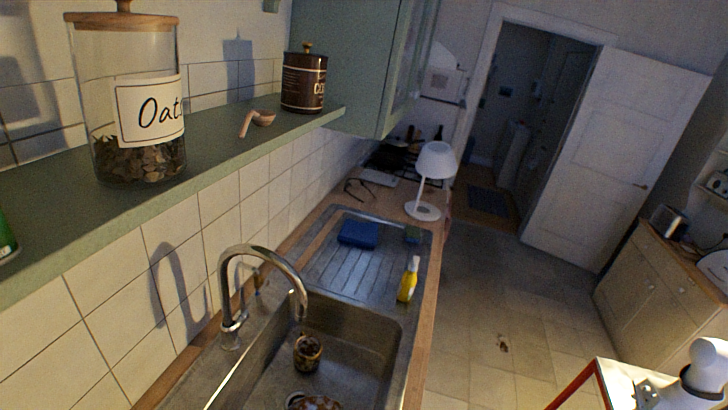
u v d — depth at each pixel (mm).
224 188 733
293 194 1158
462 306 2298
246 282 975
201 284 746
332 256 1162
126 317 530
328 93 856
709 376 724
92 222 243
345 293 1011
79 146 368
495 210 3868
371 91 820
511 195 4422
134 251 516
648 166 2377
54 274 208
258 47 700
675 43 2081
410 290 983
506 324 2193
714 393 728
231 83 640
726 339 1384
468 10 2500
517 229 3525
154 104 271
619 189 2573
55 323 391
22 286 185
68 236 223
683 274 1620
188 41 502
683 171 2256
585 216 2827
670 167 2430
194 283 716
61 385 415
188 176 341
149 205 289
